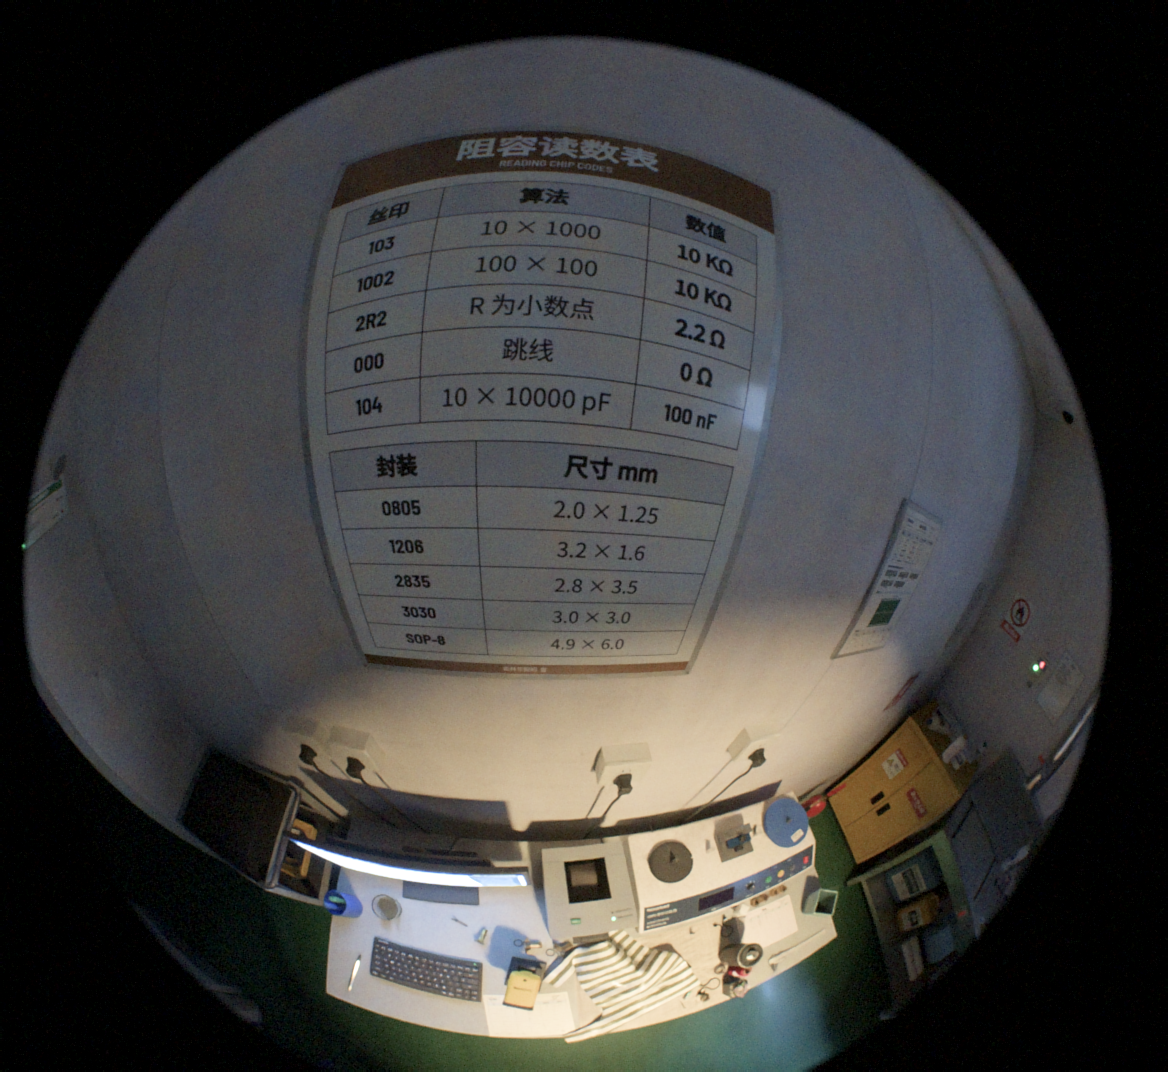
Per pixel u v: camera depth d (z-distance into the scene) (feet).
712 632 1.213
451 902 1.626
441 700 1.315
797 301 0.544
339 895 1.287
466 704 1.336
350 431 0.686
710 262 0.496
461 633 1.079
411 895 1.585
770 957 0.941
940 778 1.672
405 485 0.792
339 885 1.428
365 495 0.790
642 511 0.893
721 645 1.262
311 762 1.338
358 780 1.893
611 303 0.582
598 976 1.068
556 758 1.656
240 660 1.149
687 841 2.101
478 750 1.568
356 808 2.382
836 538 1.019
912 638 1.618
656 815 2.596
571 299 0.573
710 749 1.822
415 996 0.678
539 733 1.493
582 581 1.003
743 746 1.679
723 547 0.975
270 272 0.326
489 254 0.481
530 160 0.290
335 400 0.629
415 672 1.175
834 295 0.496
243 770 1.848
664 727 1.570
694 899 1.603
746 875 1.692
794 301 0.546
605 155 0.281
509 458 0.787
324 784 2.048
